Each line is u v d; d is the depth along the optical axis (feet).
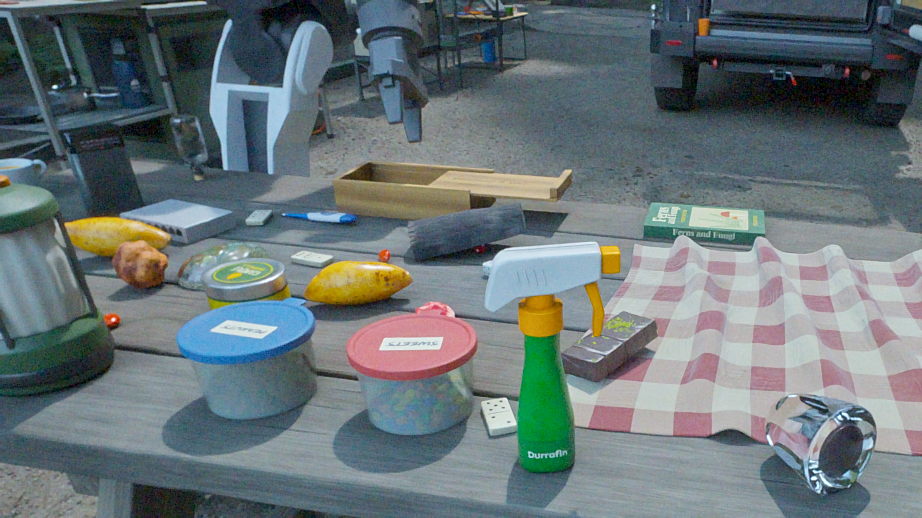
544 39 31.770
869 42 15.768
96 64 11.064
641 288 3.036
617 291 2.995
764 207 12.293
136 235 3.030
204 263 2.851
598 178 13.398
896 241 3.672
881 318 2.747
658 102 18.723
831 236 3.697
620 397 2.301
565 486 1.919
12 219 1.979
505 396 2.301
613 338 2.442
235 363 1.999
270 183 4.083
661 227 3.561
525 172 13.547
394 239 3.414
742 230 3.551
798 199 12.768
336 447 2.023
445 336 2.140
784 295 2.874
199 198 3.811
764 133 17.234
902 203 12.801
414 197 3.598
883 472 2.027
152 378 2.290
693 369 2.433
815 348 2.536
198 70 11.561
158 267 2.817
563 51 28.578
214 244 3.271
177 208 3.435
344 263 2.713
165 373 2.319
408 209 3.633
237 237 3.364
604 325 2.522
